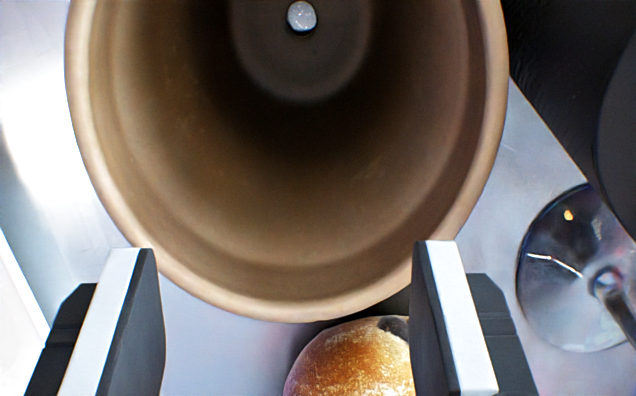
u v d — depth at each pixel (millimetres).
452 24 206
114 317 112
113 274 121
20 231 315
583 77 168
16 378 337
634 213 165
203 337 335
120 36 205
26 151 301
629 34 152
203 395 348
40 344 326
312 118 281
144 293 123
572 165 303
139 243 208
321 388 302
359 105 272
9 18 280
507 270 322
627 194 163
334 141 268
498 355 111
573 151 183
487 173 199
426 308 117
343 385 297
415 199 223
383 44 267
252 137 267
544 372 343
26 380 335
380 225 229
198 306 329
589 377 344
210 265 220
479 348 106
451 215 204
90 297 123
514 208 310
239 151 258
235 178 247
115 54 206
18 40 283
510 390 105
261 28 275
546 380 344
